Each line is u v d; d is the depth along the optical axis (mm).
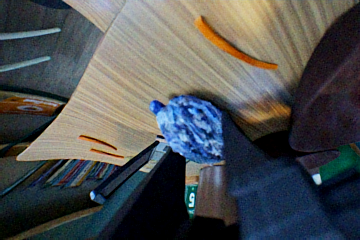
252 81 114
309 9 79
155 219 67
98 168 1186
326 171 210
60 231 1052
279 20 84
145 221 64
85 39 828
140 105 128
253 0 76
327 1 76
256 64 98
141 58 95
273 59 102
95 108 133
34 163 1076
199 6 76
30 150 195
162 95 120
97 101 125
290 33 89
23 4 680
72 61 935
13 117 1121
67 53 886
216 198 206
